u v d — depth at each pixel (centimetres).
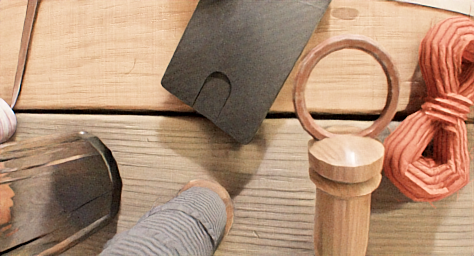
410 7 15.1
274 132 17.6
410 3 15.1
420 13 15.0
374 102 16.1
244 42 16.2
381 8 15.5
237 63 16.4
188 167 19.1
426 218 15.9
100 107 20.4
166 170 19.5
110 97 20.1
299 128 17.2
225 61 16.5
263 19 15.8
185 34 17.0
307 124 11.4
